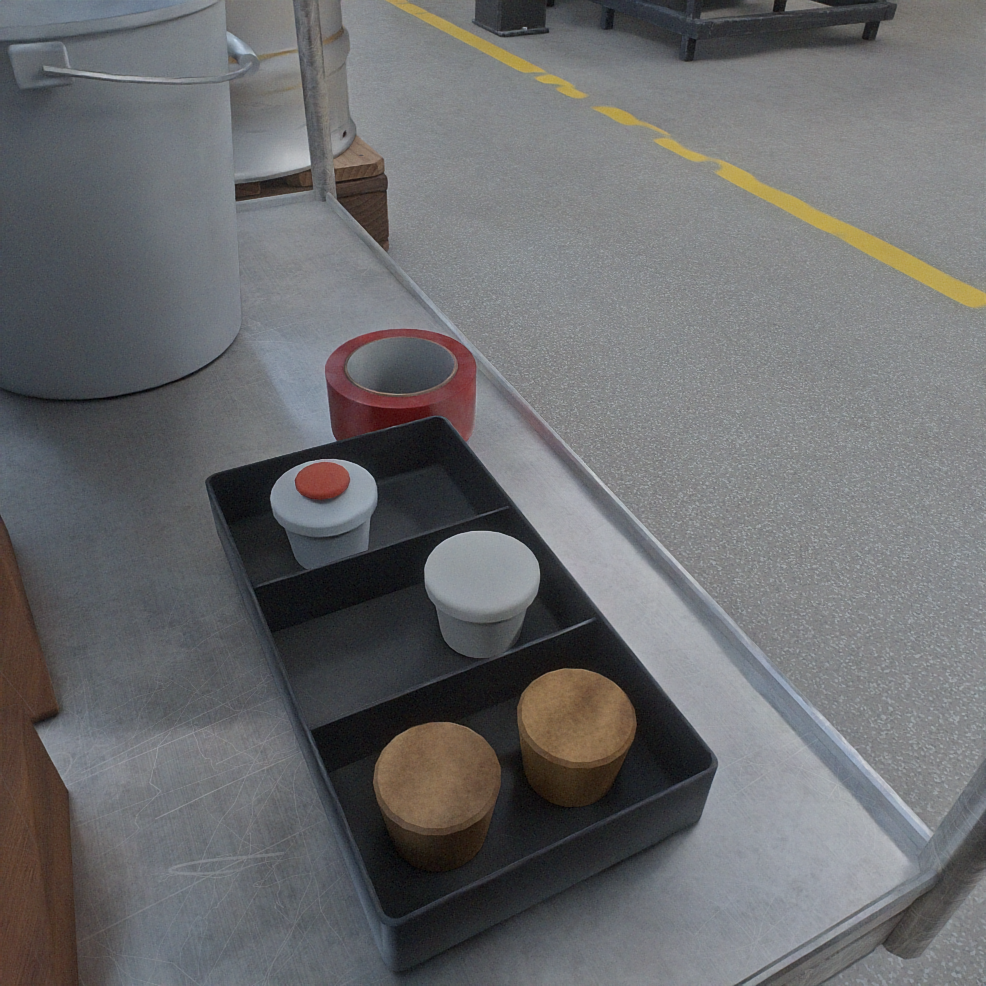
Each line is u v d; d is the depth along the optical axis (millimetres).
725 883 384
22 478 588
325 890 377
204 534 549
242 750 430
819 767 430
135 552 535
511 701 453
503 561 463
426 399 585
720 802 414
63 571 521
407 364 661
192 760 425
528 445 630
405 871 382
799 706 450
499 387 684
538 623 495
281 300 792
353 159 1243
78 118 524
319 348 728
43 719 439
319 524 483
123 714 444
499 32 2448
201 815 403
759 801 415
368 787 413
